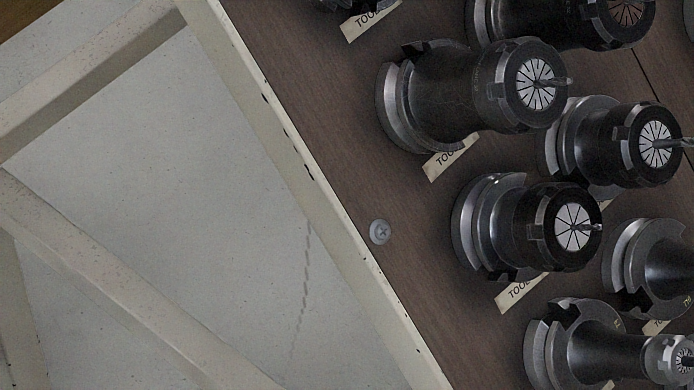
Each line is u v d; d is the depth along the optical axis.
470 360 0.878
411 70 0.826
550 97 0.785
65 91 1.281
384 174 0.846
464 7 0.880
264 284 2.010
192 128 2.174
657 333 0.965
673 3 0.979
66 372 1.922
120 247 2.043
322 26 0.824
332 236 0.842
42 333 1.957
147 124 2.177
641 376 0.855
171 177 2.118
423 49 0.840
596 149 0.881
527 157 0.906
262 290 2.004
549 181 0.916
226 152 2.148
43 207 1.203
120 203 2.089
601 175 0.890
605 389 0.938
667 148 0.864
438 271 0.866
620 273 0.931
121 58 1.317
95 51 1.307
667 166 0.876
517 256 0.851
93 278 1.162
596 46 0.823
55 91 1.278
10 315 1.394
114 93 2.212
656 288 0.925
